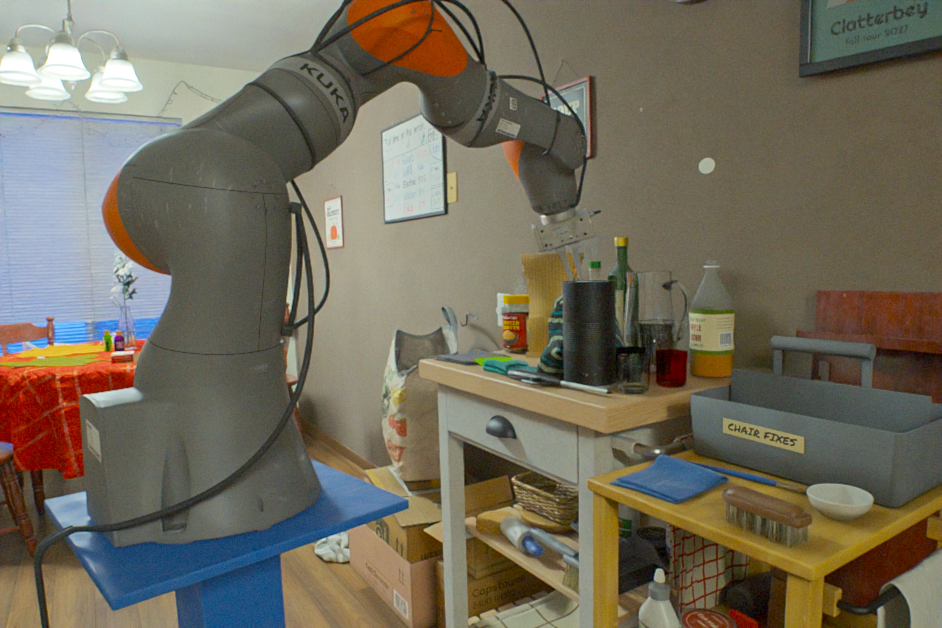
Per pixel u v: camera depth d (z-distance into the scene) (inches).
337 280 140.42
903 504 30.16
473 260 91.27
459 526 61.61
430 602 75.64
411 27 35.23
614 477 36.17
